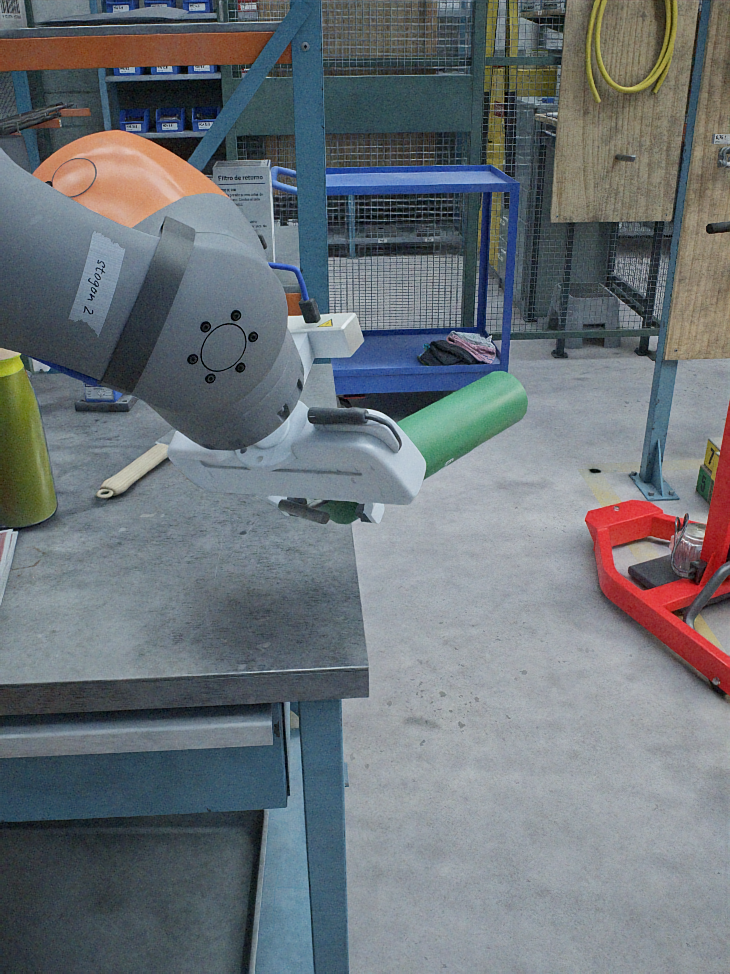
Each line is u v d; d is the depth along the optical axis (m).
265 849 1.231
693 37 3.253
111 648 0.682
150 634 0.698
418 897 1.467
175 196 0.479
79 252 0.417
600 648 2.060
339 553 0.804
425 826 1.601
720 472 2.040
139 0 5.277
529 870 1.512
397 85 3.244
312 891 0.797
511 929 1.410
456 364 3.174
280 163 3.437
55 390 1.182
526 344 4.060
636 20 3.214
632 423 3.235
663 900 1.452
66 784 0.724
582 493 2.751
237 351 0.483
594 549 2.401
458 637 2.105
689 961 1.351
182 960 1.127
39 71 5.375
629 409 3.355
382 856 1.543
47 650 0.680
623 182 3.479
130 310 0.436
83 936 1.158
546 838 1.572
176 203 0.477
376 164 3.463
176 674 0.654
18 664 0.665
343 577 0.769
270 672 0.657
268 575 0.773
